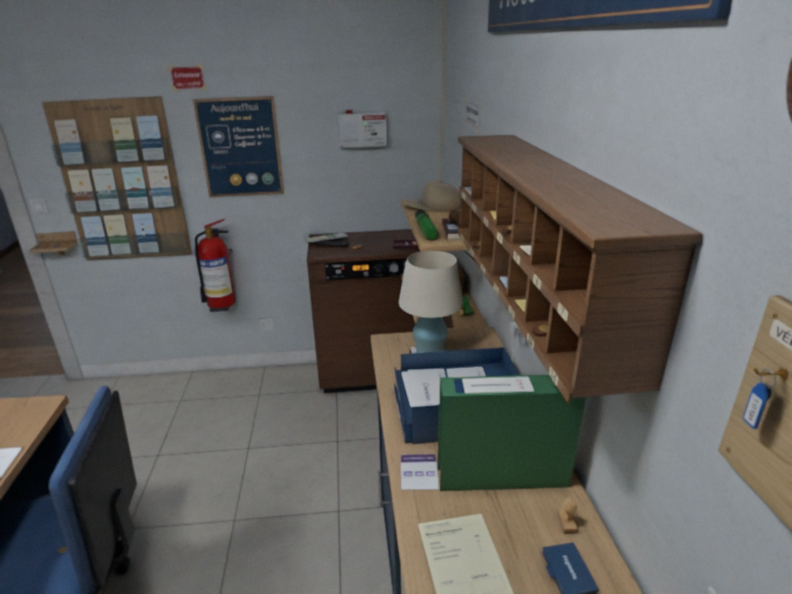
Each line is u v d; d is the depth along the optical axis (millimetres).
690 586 878
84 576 1399
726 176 741
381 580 1975
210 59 2526
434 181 2263
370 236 2903
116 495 1570
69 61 2463
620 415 1089
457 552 1104
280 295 3117
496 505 1215
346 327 2803
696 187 808
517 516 1185
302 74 2600
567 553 1075
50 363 3382
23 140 2594
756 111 677
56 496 1267
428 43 2596
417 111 2735
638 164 964
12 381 3202
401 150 2816
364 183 2874
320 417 2852
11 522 1674
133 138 2613
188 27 2456
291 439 2697
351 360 2897
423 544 1124
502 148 1432
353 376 2945
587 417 1247
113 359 3189
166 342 3176
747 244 710
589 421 1237
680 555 903
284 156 2766
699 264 813
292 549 2105
